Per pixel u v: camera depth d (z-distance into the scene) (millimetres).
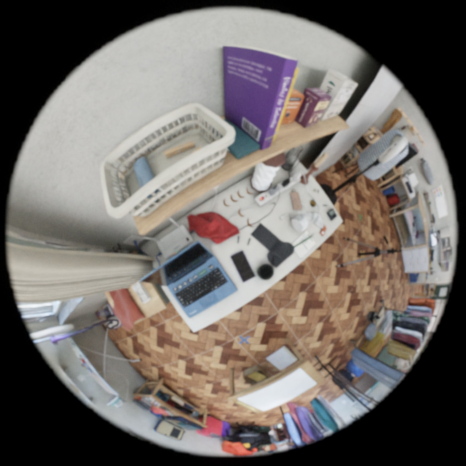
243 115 249
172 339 1292
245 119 255
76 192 202
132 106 154
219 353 1273
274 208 783
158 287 725
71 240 281
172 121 234
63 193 163
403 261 1436
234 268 726
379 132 1093
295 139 305
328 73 142
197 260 646
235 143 279
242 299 699
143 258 551
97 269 288
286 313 1367
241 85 174
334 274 1438
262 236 751
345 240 1512
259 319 1358
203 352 1271
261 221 769
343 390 849
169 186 225
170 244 718
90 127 119
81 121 89
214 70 164
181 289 689
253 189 801
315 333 1304
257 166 638
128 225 507
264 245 743
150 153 274
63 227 219
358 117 428
